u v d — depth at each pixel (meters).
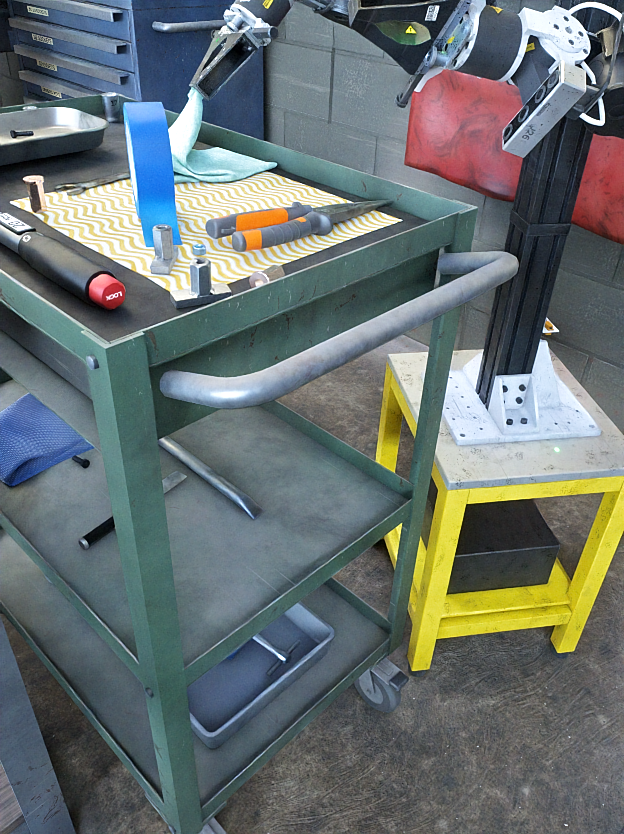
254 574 0.880
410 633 1.362
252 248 0.664
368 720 1.211
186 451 1.046
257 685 1.088
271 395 0.476
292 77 2.228
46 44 2.234
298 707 1.065
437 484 1.063
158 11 1.923
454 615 1.220
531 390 1.100
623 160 1.500
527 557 1.225
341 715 1.216
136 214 0.760
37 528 0.929
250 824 1.065
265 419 1.150
